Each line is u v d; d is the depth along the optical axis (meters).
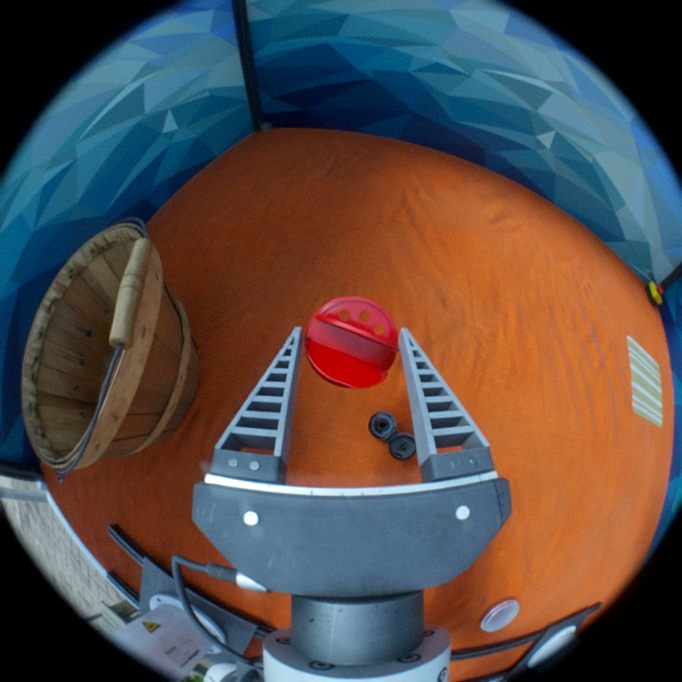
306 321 0.332
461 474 0.095
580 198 0.410
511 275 0.367
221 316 0.336
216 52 0.259
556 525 0.202
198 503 0.079
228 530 0.071
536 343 0.318
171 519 0.223
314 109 0.534
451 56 0.255
